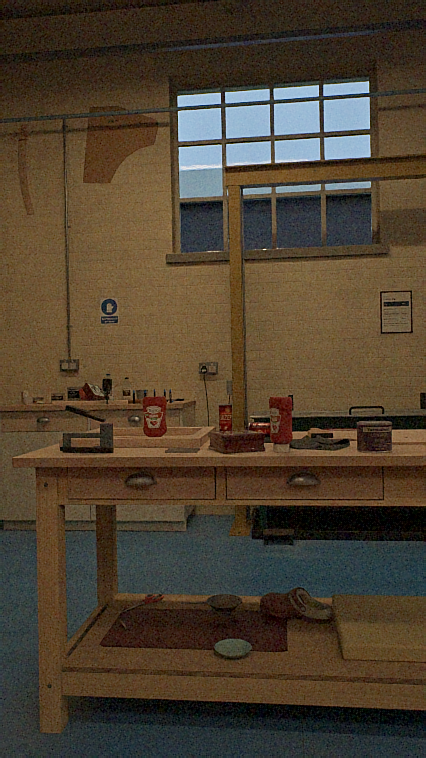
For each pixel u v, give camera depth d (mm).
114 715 1986
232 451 1844
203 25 4826
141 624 2200
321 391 4728
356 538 3989
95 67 4928
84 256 4942
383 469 1790
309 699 1815
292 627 2154
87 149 4928
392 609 2170
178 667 1876
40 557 1897
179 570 3450
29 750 1811
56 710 1892
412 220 4647
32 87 4988
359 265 4692
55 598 1892
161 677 1867
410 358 4651
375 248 4644
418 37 4639
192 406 4736
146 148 4881
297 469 1814
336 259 4712
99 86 4924
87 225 4938
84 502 1893
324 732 1869
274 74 4869
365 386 4689
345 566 3462
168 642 2047
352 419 4009
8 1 4972
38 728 1923
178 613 2294
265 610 2255
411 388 4650
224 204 4971
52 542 1893
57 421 4372
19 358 5007
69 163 4954
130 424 4310
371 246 4648
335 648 1984
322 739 1833
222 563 3562
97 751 1798
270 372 4772
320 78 4881
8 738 1874
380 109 4672
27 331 4999
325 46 4712
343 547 3840
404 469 1782
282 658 1921
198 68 4826
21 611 2893
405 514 4550
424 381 4639
